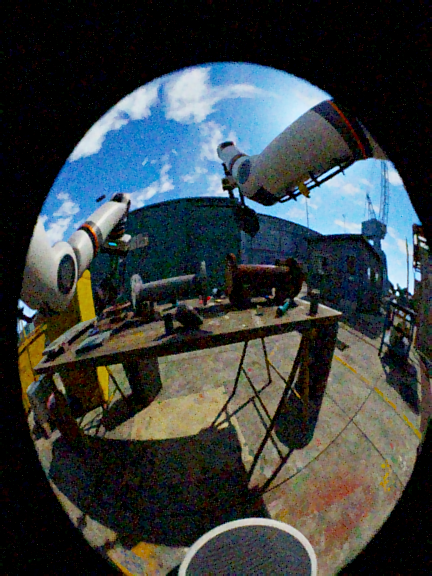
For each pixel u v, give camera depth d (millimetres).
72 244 94
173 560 228
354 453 573
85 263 136
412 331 632
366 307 3840
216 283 3164
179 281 644
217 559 198
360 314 3696
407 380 695
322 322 580
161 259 2717
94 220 140
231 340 469
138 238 2393
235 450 861
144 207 2201
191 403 1253
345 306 4398
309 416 1000
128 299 2732
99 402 1028
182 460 784
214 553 219
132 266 2539
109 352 364
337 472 535
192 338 432
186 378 1575
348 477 461
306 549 162
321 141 63
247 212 447
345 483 440
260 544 240
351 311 3999
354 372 1316
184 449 859
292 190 179
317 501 444
